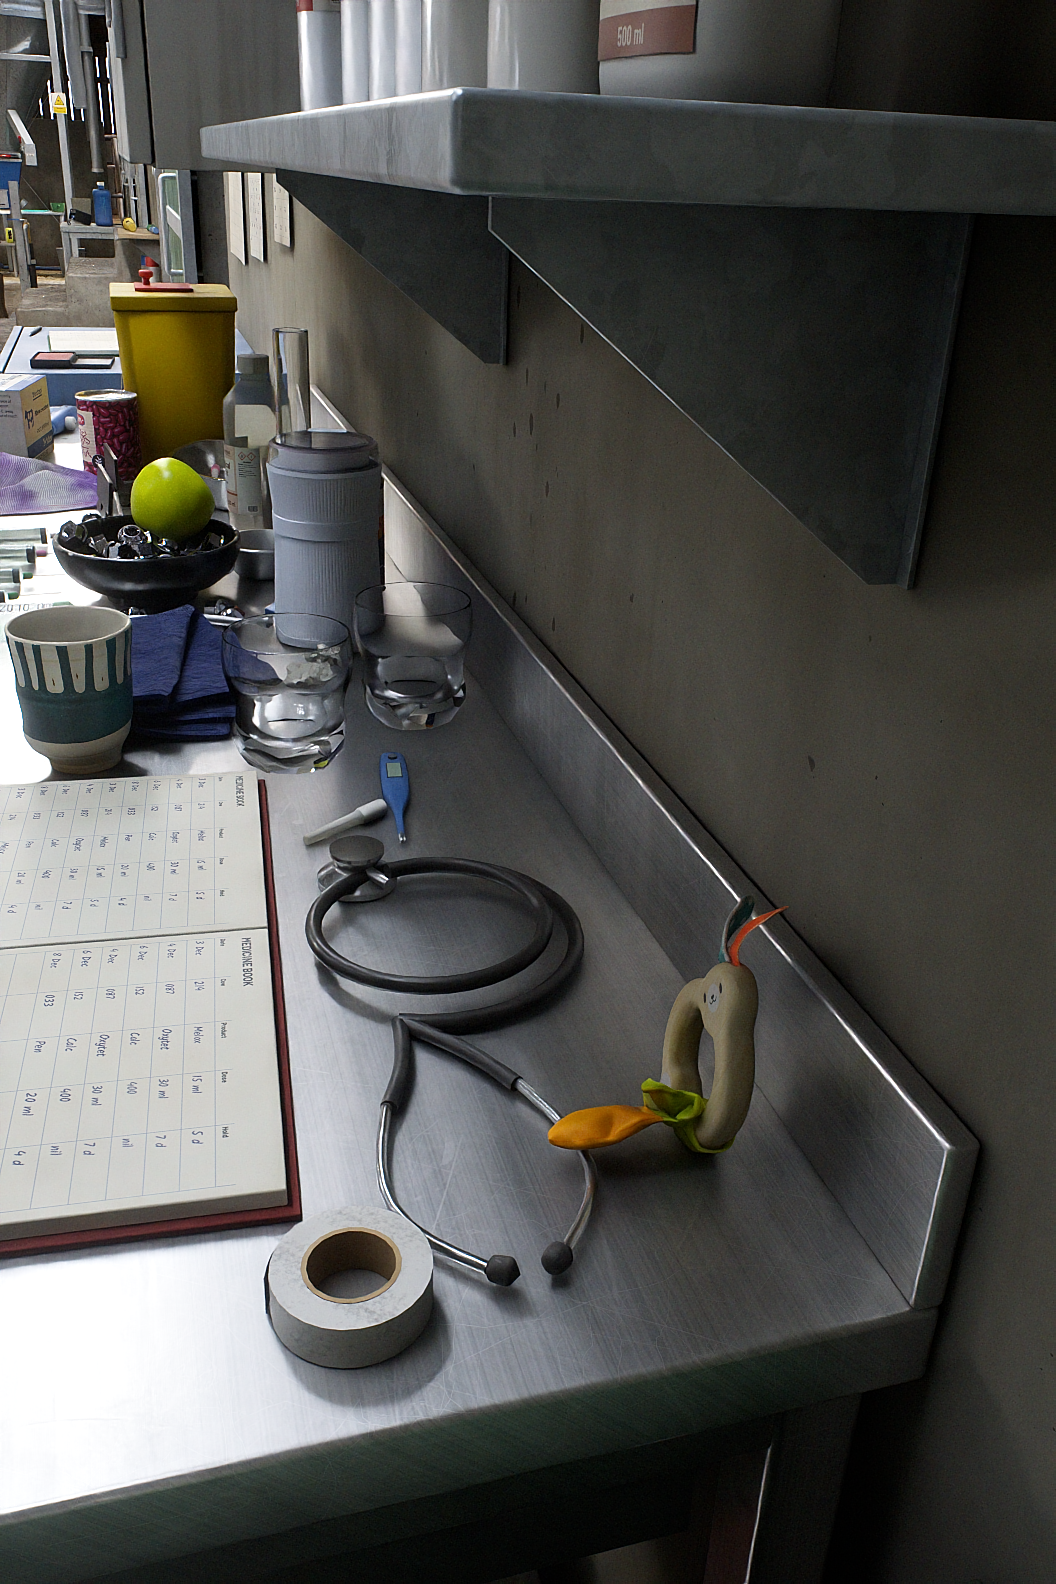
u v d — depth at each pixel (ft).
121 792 2.747
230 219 9.722
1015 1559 1.548
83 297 22.166
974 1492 1.621
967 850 1.514
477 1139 1.882
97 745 2.864
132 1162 1.750
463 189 0.892
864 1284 1.664
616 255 1.320
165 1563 1.503
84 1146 1.774
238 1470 1.404
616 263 1.324
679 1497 1.948
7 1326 1.553
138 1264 1.647
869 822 1.720
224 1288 1.617
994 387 1.392
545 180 0.902
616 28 1.288
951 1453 1.664
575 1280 1.651
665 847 2.289
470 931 2.387
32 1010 2.047
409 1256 1.592
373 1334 1.502
